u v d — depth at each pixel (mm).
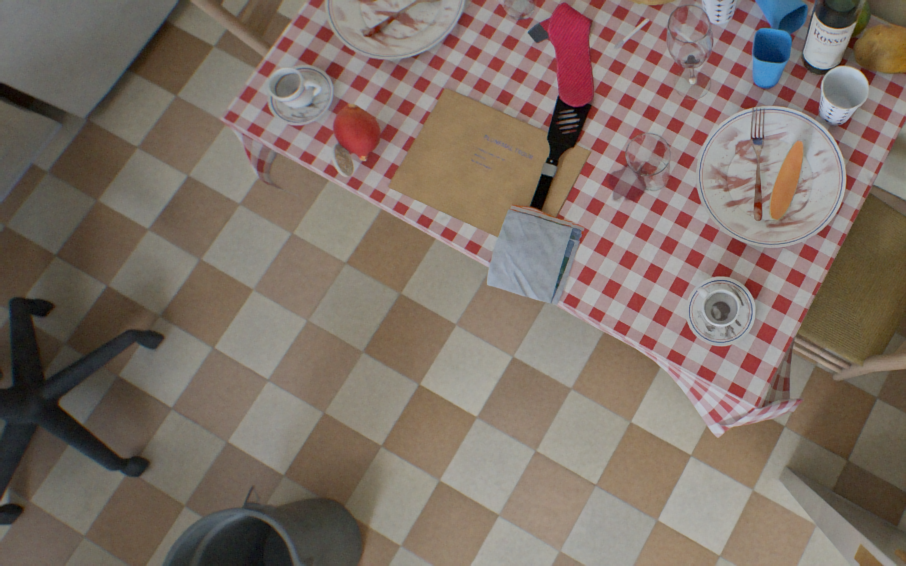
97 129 1883
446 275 1797
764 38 1017
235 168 1859
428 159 1054
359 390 1735
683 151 1061
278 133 1067
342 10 1093
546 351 1756
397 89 1083
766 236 1014
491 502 1679
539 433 1714
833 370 1746
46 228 1824
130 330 1684
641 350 1137
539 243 1015
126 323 1771
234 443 1708
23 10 1587
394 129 1069
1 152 1732
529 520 1671
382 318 1774
